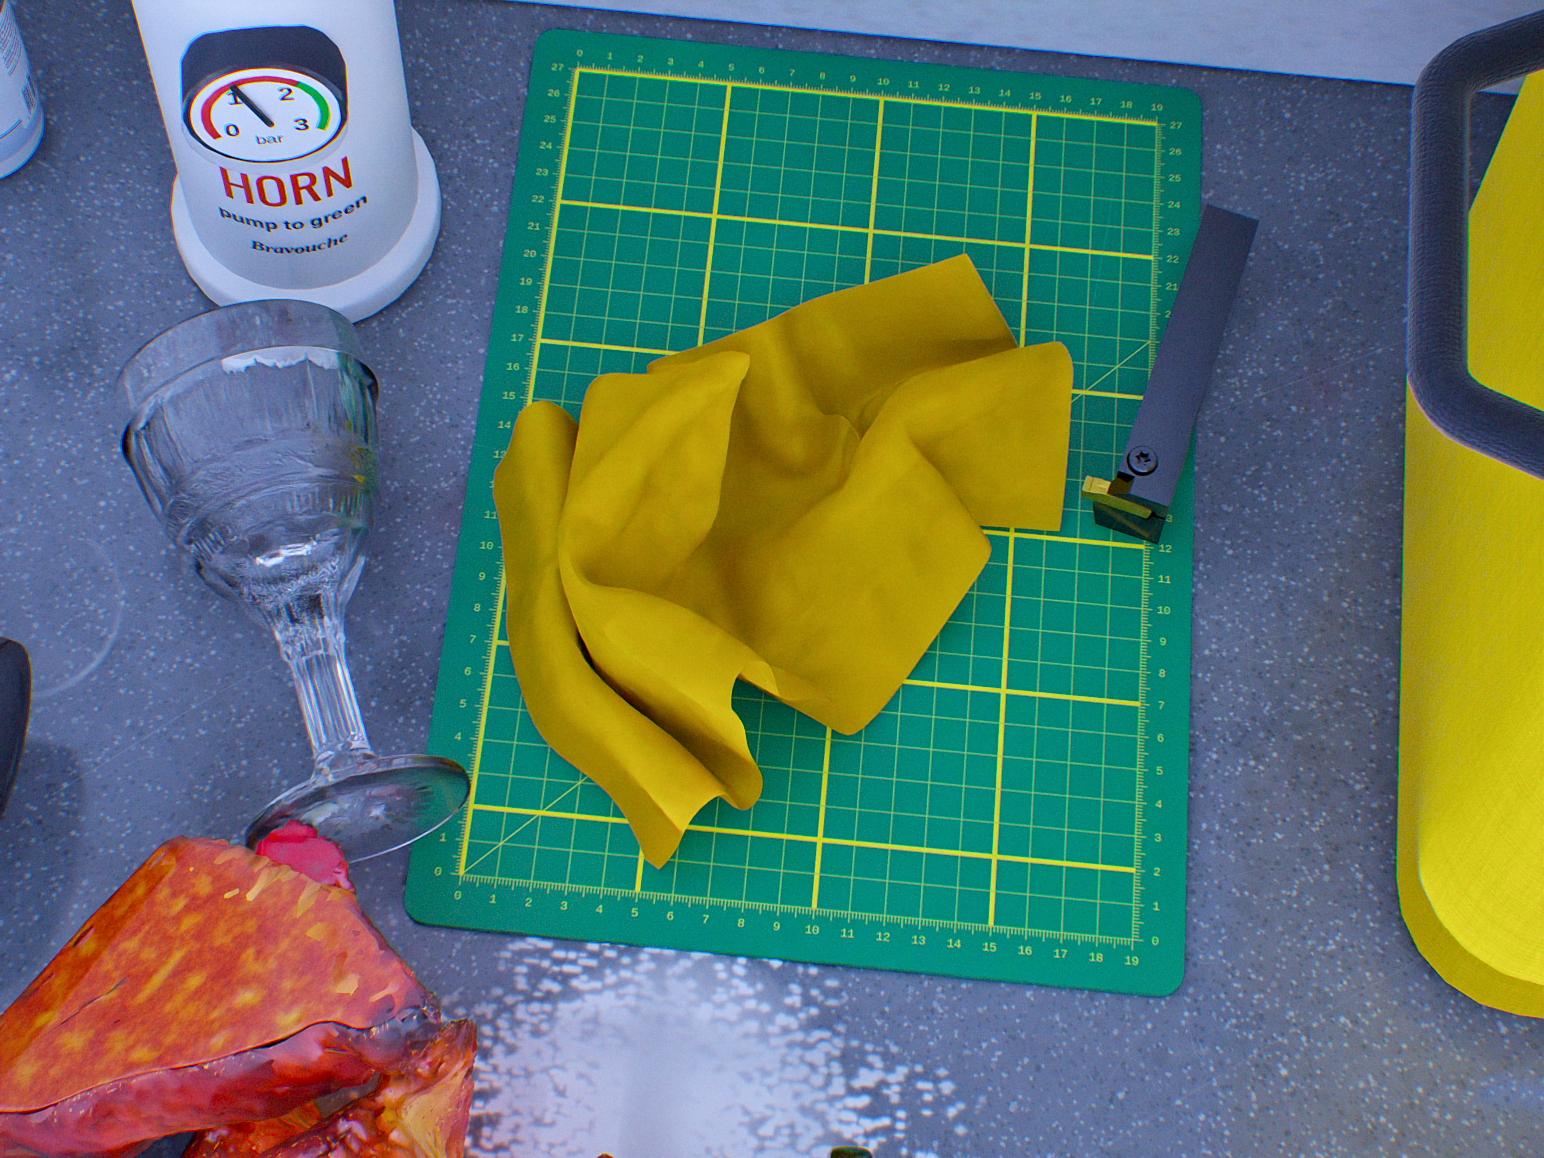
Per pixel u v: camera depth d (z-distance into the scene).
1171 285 0.883
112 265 0.876
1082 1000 0.780
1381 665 0.829
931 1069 0.769
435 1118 0.713
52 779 0.799
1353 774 0.813
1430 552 0.798
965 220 0.892
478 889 0.785
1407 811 0.787
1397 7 0.889
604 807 0.798
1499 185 0.763
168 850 0.762
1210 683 0.825
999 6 0.906
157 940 0.736
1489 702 0.702
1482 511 0.736
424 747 0.807
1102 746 0.811
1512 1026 0.781
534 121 0.903
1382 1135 0.765
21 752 0.796
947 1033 0.774
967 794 0.803
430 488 0.845
